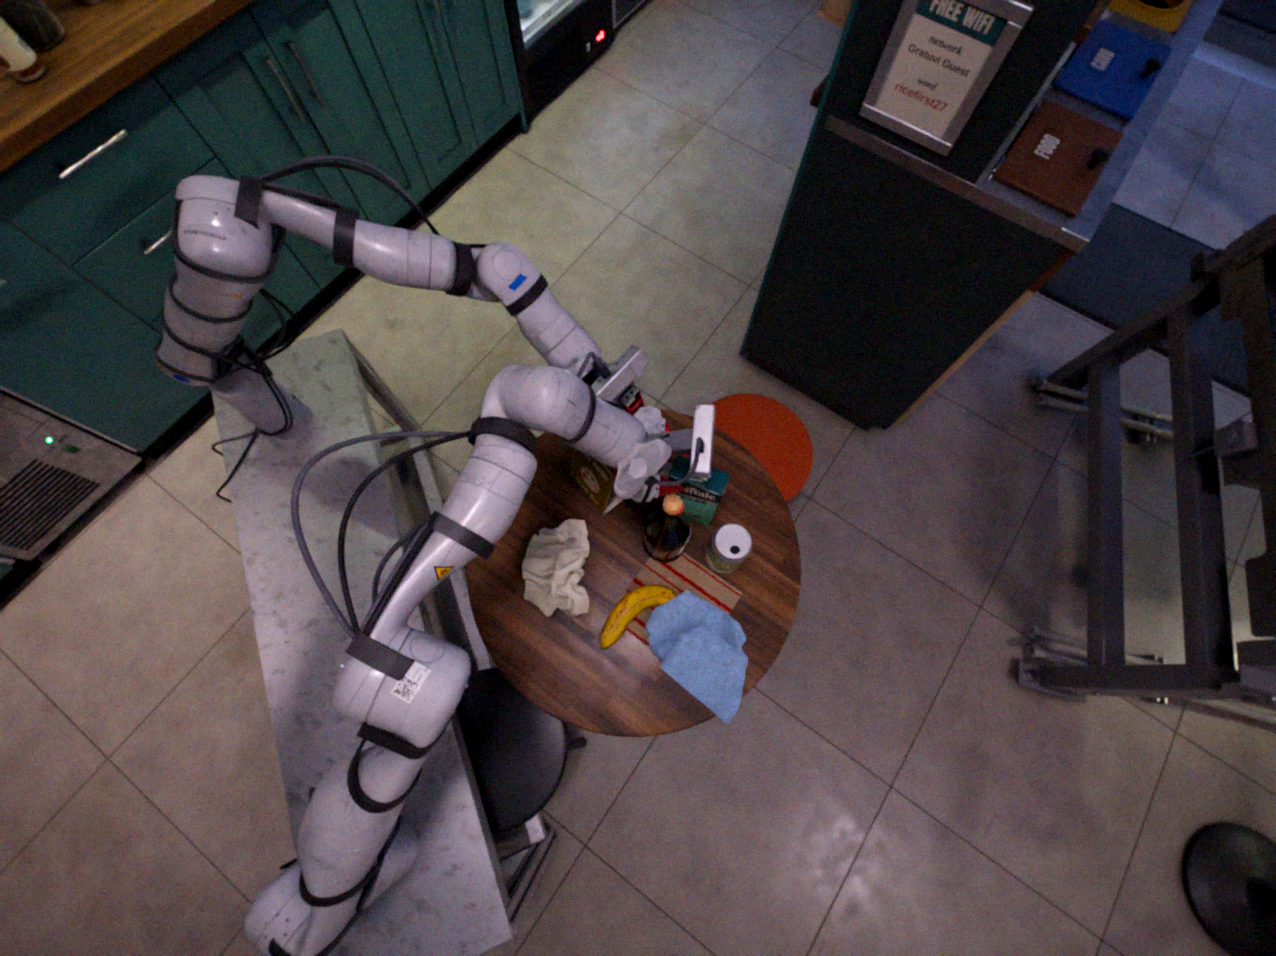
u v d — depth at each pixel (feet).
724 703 3.023
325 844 1.868
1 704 5.243
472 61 6.417
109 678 5.329
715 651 3.066
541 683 3.068
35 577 5.642
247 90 4.744
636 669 3.098
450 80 6.288
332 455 3.951
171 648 5.426
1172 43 4.000
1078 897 4.814
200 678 5.337
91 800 4.986
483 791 3.740
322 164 2.245
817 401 6.377
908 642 5.513
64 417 5.024
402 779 1.789
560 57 7.588
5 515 5.075
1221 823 5.013
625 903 4.767
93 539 5.779
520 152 7.639
